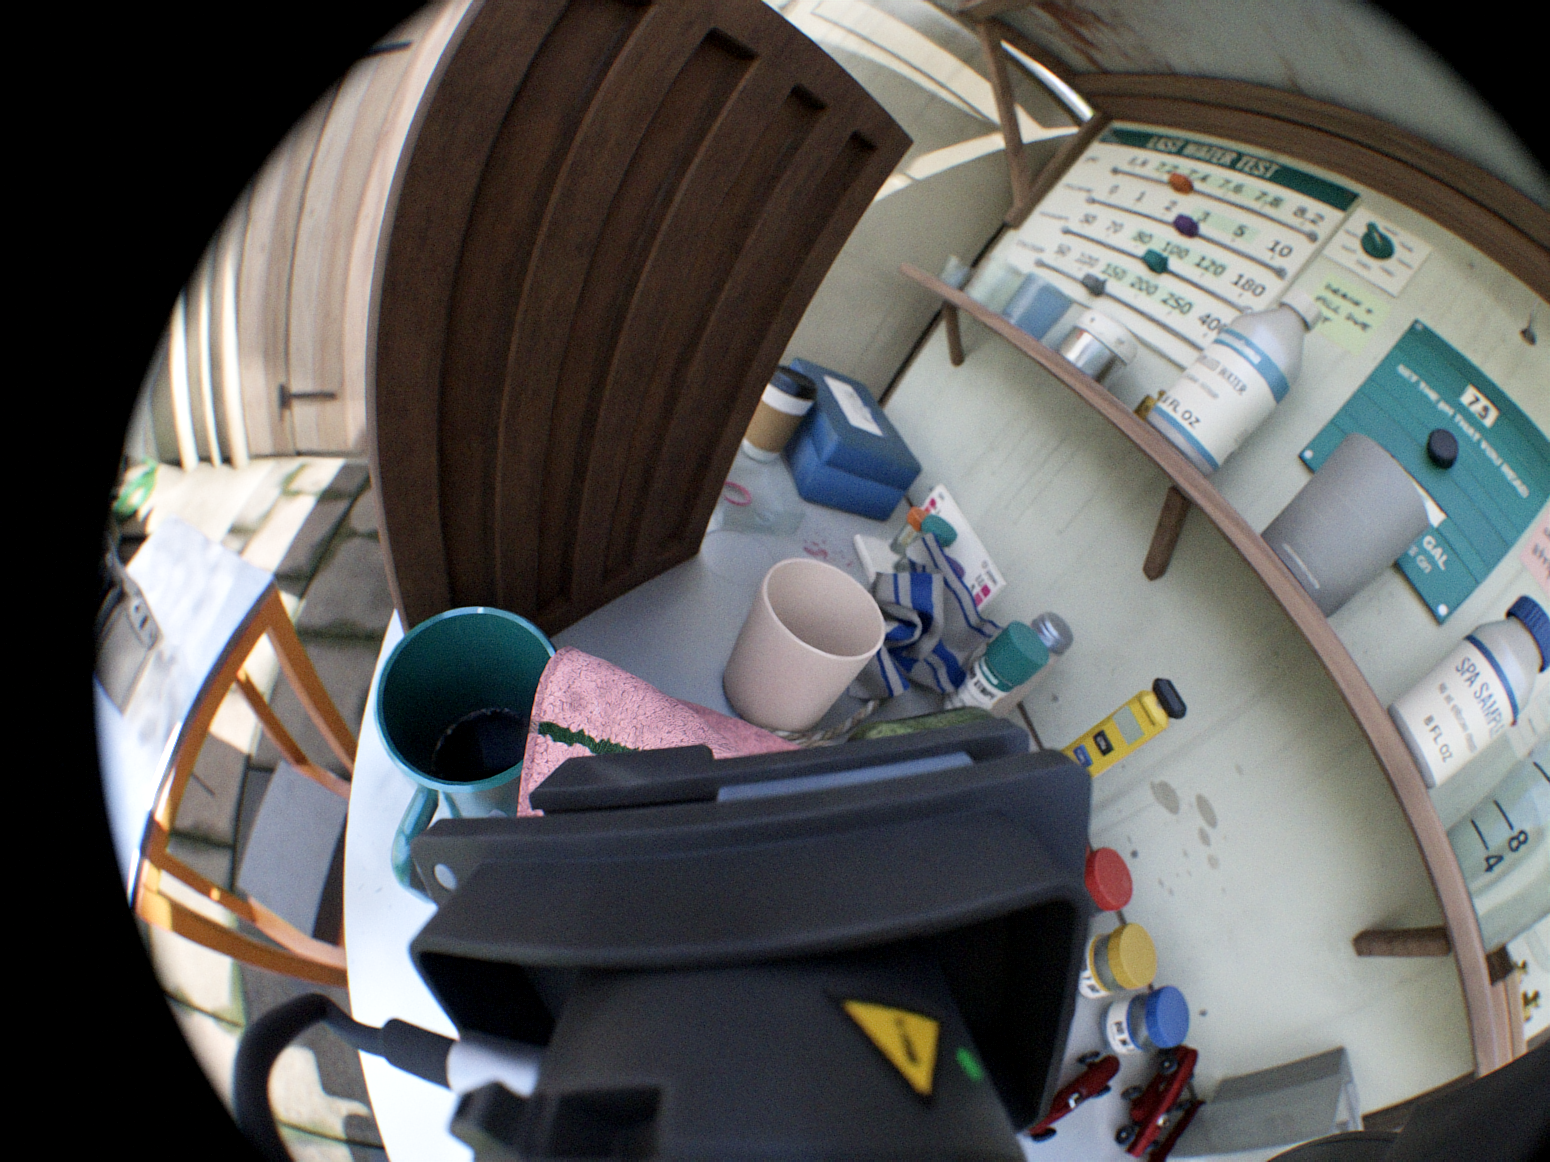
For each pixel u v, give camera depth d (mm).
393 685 112
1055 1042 51
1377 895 204
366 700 660
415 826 98
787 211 158
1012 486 517
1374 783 223
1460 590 170
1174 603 367
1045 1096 54
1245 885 292
